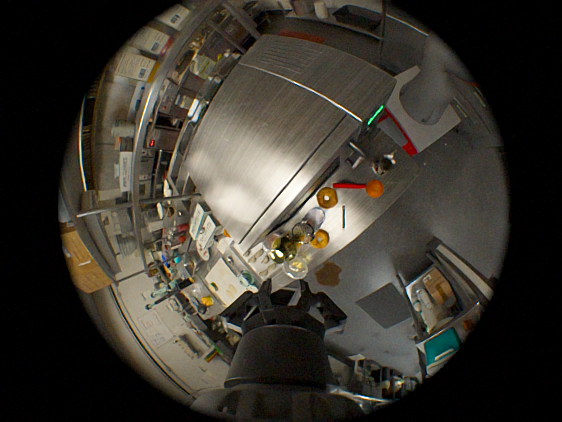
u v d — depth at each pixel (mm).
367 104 165
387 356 1174
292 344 59
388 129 782
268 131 246
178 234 990
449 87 144
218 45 1008
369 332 1326
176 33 158
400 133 745
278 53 203
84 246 204
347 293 1421
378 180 427
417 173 356
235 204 308
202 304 1330
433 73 146
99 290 969
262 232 288
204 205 777
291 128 226
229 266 851
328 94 188
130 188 413
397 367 1038
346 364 1421
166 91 1160
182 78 1081
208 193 349
